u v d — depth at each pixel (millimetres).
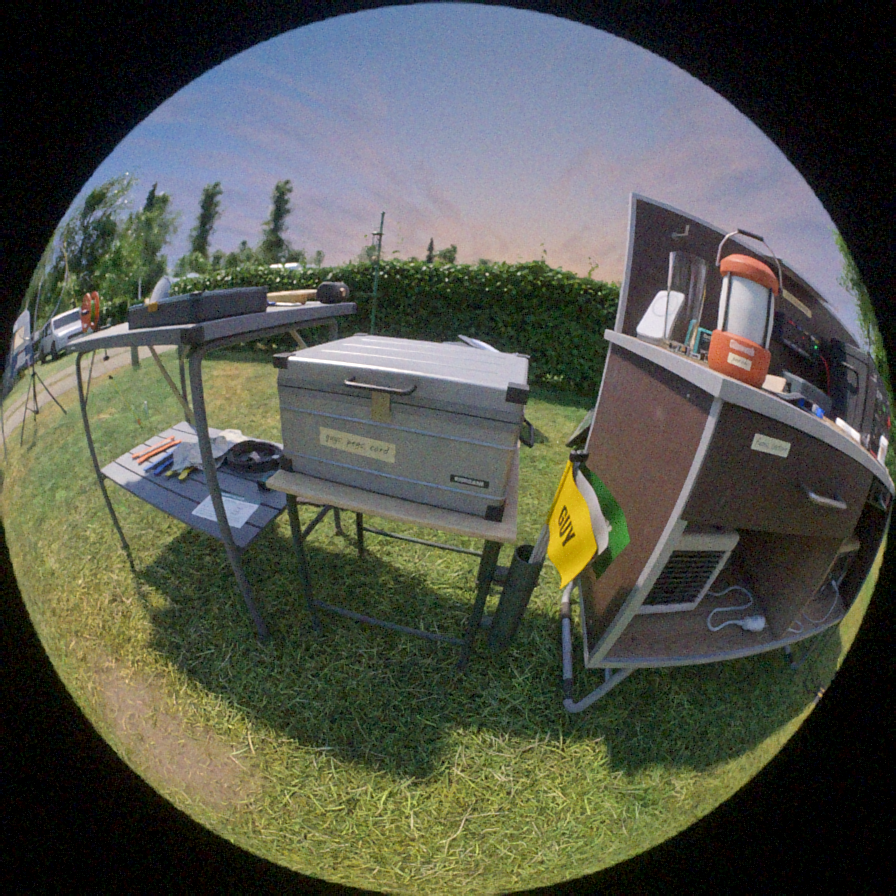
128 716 297
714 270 533
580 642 785
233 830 156
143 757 206
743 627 441
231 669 579
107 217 10261
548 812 350
